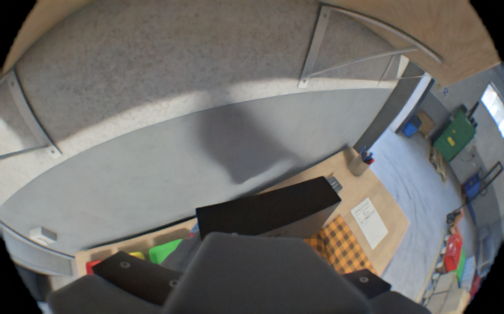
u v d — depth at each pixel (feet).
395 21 0.225
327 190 0.471
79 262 0.796
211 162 1.079
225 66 0.606
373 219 1.738
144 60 0.414
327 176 2.160
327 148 2.183
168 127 0.690
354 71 1.047
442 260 2.478
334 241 1.538
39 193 0.325
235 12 0.432
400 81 1.738
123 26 0.278
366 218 1.748
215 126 0.846
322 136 1.723
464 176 6.171
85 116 0.395
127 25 0.284
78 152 0.458
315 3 0.488
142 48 0.377
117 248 1.143
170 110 0.634
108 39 0.276
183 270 0.192
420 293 2.044
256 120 0.974
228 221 0.370
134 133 0.603
